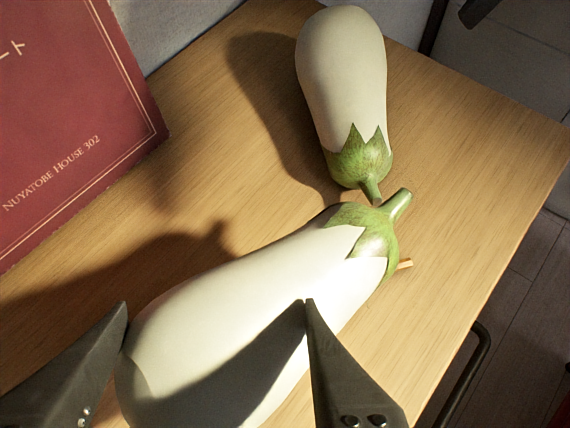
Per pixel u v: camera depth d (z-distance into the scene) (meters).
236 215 0.378
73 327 0.330
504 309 1.193
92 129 0.350
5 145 0.308
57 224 0.360
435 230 0.377
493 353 1.137
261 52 0.471
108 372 0.189
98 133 0.356
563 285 1.231
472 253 0.368
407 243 0.370
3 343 0.323
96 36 0.325
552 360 1.134
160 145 0.410
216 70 0.457
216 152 0.408
